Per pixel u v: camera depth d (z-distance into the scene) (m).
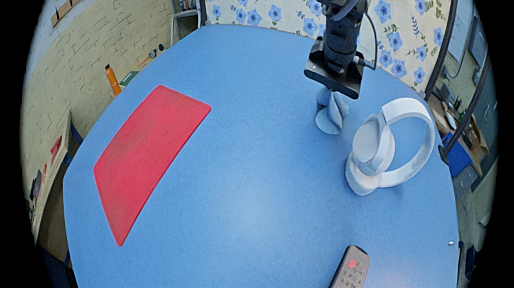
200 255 0.197
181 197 0.251
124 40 0.946
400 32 0.387
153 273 0.167
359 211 0.222
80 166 0.271
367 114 0.361
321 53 0.245
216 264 0.191
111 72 0.786
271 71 0.476
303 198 0.248
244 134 0.332
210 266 0.188
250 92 0.415
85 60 0.592
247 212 0.239
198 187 0.264
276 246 0.207
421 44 0.334
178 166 0.289
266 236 0.216
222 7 0.775
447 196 0.171
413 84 0.456
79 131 0.669
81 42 0.490
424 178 0.227
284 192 0.256
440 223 0.145
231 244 0.209
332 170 0.274
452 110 0.513
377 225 0.201
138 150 0.308
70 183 0.223
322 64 0.261
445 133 0.424
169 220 0.225
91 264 0.125
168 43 1.486
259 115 0.363
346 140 0.313
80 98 0.630
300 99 0.394
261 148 0.310
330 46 0.207
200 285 0.170
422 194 0.206
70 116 0.498
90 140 0.342
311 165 0.283
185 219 0.229
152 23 1.183
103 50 0.755
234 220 0.231
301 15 0.620
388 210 0.211
